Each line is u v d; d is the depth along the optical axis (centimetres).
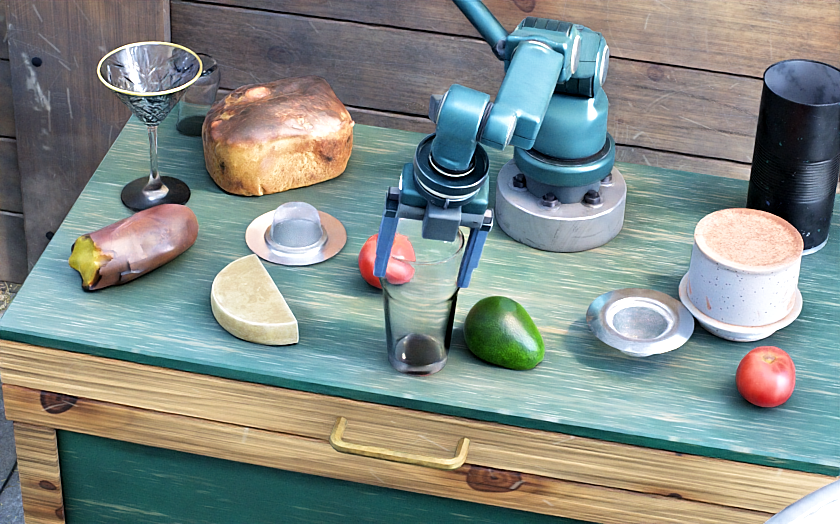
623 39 268.0
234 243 229.8
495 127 183.5
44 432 223.1
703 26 264.3
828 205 229.5
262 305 215.6
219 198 237.1
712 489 207.1
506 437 209.0
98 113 290.5
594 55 214.9
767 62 265.2
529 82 188.9
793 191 226.4
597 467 208.7
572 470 209.6
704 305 216.2
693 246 217.0
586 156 226.9
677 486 207.9
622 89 272.4
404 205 192.9
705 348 216.8
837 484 151.4
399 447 212.9
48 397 219.9
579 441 207.3
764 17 261.6
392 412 210.5
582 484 210.6
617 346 210.9
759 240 215.8
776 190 227.3
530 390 210.1
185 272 225.0
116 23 281.2
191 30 281.8
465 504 216.5
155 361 213.6
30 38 285.7
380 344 215.6
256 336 213.9
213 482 222.7
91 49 284.6
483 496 214.3
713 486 206.8
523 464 210.6
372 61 278.4
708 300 215.4
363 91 281.4
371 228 233.1
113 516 229.2
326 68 280.6
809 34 261.5
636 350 210.4
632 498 210.0
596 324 213.7
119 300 220.4
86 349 214.8
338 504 220.5
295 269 226.1
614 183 233.8
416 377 211.3
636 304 217.4
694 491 207.8
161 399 216.4
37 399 220.5
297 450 216.3
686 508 209.3
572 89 222.8
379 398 209.8
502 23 270.6
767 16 261.4
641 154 277.3
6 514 272.2
